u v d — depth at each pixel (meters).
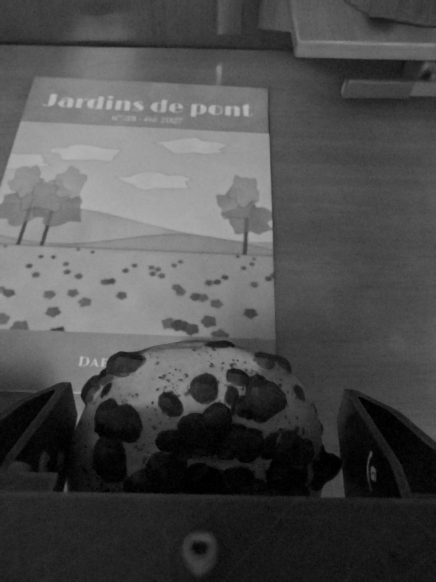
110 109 0.421
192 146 0.405
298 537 0.068
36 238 0.355
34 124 0.409
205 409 0.121
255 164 0.398
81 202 0.372
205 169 0.393
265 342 0.324
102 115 0.417
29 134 0.403
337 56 0.289
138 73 0.452
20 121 0.416
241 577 0.063
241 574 0.063
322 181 0.399
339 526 0.069
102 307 0.331
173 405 0.121
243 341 0.324
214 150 0.404
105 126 0.411
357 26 0.289
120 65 0.456
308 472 0.133
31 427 0.114
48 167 0.387
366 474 0.119
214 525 0.069
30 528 0.068
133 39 0.467
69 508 0.070
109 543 0.066
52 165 0.388
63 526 0.068
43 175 0.383
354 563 0.065
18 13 0.441
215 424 0.121
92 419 0.128
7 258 0.346
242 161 0.399
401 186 0.400
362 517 0.070
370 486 0.115
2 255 0.347
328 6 0.297
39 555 0.065
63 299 0.333
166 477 0.122
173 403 0.121
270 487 0.129
